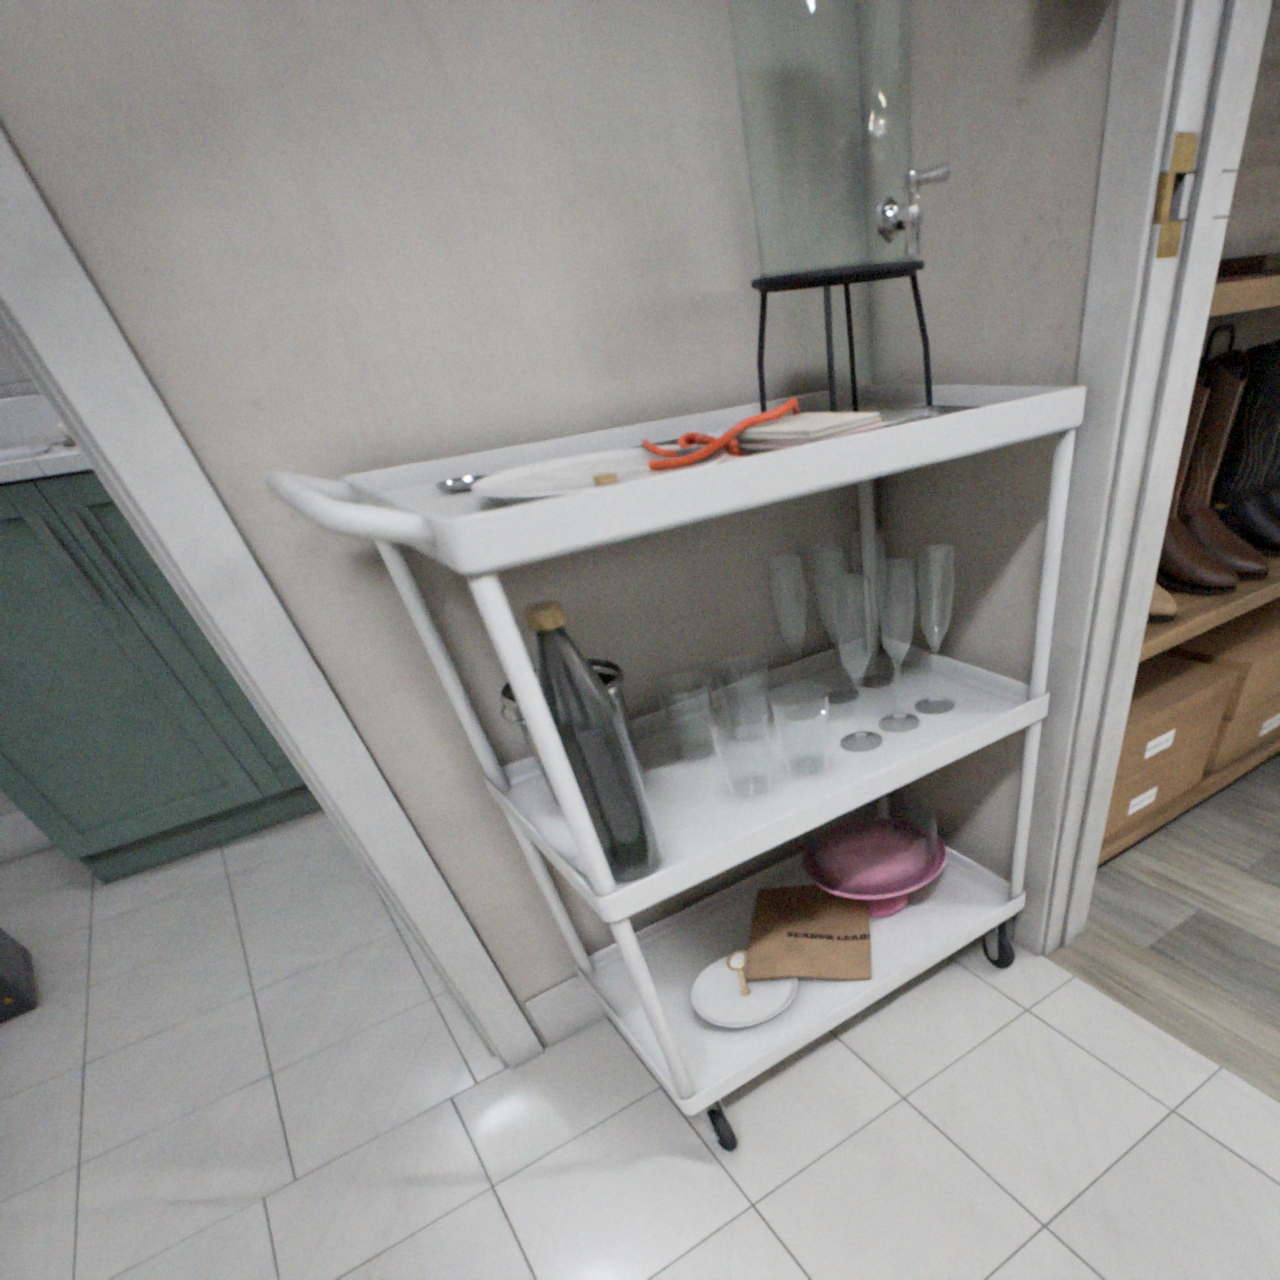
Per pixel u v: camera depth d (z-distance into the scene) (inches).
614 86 29.12
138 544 62.70
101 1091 52.86
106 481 27.49
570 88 28.41
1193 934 55.38
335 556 31.35
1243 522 58.43
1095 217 28.80
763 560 43.30
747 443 27.79
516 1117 47.90
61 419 26.12
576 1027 52.80
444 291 29.19
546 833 35.61
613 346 33.49
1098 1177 41.28
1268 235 53.65
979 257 33.53
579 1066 50.74
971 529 41.23
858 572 47.73
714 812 35.74
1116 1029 49.11
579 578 37.68
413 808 38.54
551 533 21.59
